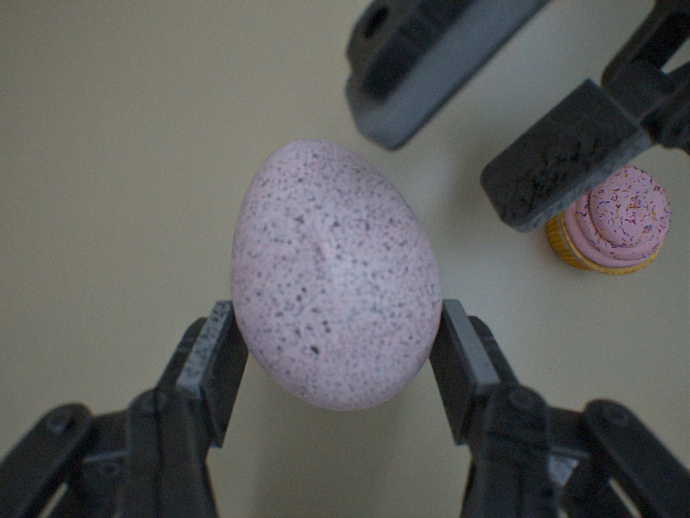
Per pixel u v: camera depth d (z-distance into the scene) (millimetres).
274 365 90
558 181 85
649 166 215
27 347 249
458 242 224
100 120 257
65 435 63
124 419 73
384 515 215
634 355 207
